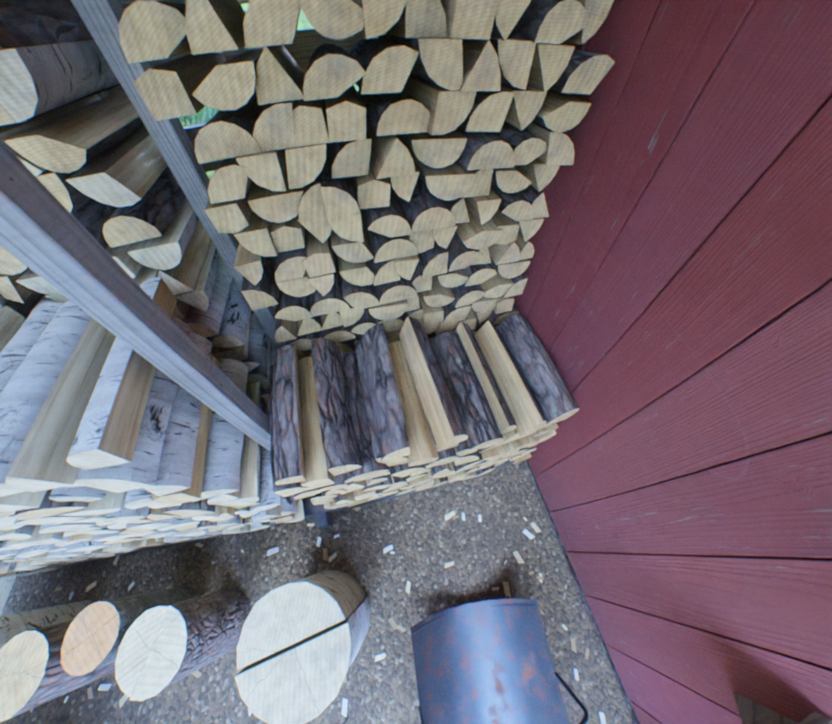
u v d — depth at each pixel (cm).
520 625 69.2
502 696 63.8
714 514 39.1
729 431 35.8
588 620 76.3
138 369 34.3
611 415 59.3
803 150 23.6
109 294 25.9
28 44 25.9
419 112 40.6
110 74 37.2
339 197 46.6
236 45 28.5
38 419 27.7
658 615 51.8
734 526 36.3
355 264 61.8
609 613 67.6
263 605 55.7
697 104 31.3
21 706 43.9
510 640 69.1
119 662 49.2
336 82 33.8
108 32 30.9
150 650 50.8
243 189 41.6
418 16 31.2
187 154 44.8
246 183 41.0
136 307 29.3
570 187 57.3
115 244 42.7
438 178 49.6
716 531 39.0
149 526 53.3
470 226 62.7
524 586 82.6
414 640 63.7
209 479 47.3
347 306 68.5
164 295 43.1
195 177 48.0
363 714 64.4
